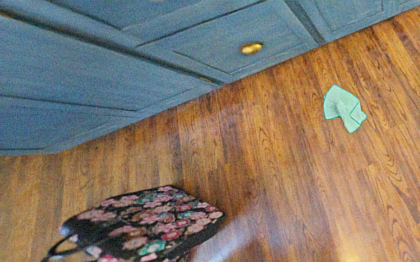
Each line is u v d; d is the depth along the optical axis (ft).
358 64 3.250
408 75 3.155
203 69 2.350
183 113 3.029
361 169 2.677
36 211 2.600
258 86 3.157
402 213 2.481
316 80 3.167
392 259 2.318
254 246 2.400
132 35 1.654
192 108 3.054
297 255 2.356
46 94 1.790
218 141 2.863
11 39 1.345
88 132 2.425
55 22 1.393
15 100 1.696
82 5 1.353
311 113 2.975
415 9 3.624
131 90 2.175
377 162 2.703
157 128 2.956
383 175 2.643
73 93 1.899
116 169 2.762
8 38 1.334
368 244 2.376
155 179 2.702
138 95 2.283
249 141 2.851
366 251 2.352
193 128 2.941
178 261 2.265
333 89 3.095
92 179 2.723
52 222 2.549
